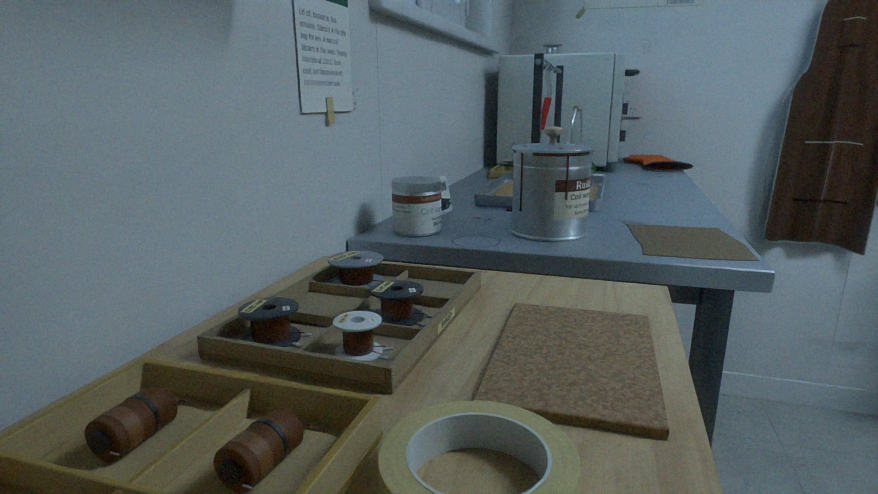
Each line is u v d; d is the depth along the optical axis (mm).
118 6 446
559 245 819
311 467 319
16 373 390
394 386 411
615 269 751
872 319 1917
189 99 527
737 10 1804
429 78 1191
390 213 1037
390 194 1030
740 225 1967
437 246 822
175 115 512
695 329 789
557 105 1375
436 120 1260
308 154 741
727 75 1860
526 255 784
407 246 836
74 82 415
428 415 339
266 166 653
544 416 373
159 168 499
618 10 1907
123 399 382
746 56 1829
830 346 1980
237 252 614
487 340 499
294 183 714
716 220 980
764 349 2051
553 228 833
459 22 1633
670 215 1023
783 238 1922
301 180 730
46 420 329
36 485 296
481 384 407
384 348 466
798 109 1781
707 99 1896
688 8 1843
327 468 284
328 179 799
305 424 361
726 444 1823
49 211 404
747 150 1899
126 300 475
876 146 1740
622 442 351
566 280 662
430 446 332
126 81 458
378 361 447
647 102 1955
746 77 1845
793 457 1755
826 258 1912
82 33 418
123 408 330
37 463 292
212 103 558
